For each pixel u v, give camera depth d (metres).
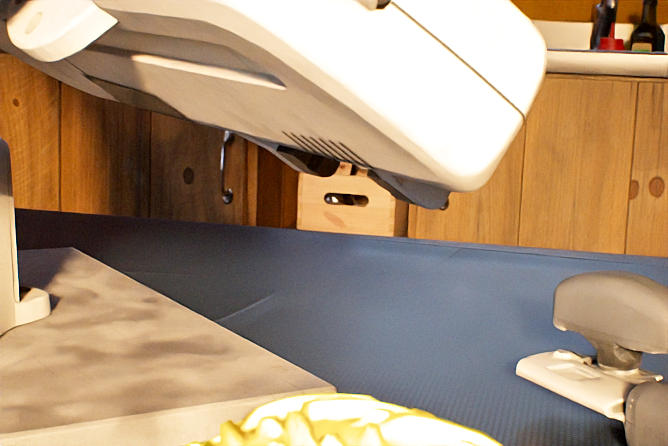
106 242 0.820
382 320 0.617
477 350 0.562
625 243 2.043
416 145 0.213
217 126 0.303
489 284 0.724
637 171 2.014
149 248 0.803
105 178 2.237
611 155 2.019
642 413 0.405
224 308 0.630
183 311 0.542
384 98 0.204
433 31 0.207
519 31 0.218
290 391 0.423
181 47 0.251
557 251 0.842
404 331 0.595
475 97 0.215
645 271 0.785
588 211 2.043
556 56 2.020
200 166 2.190
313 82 0.207
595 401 0.427
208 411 0.404
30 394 0.408
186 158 2.194
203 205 2.200
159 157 2.206
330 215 2.258
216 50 0.237
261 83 0.233
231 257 0.781
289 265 0.761
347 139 0.236
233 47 0.216
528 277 0.751
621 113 2.005
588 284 0.466
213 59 0.246
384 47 0.202
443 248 0.839
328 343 0.565
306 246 0.831
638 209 2.023
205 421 0.403
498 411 0.468
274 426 0.170
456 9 0.209
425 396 0.484
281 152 0.341
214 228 0.885
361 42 0.200
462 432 0.171
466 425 0.448
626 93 1.998
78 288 0.583
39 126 2.251
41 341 0.479
